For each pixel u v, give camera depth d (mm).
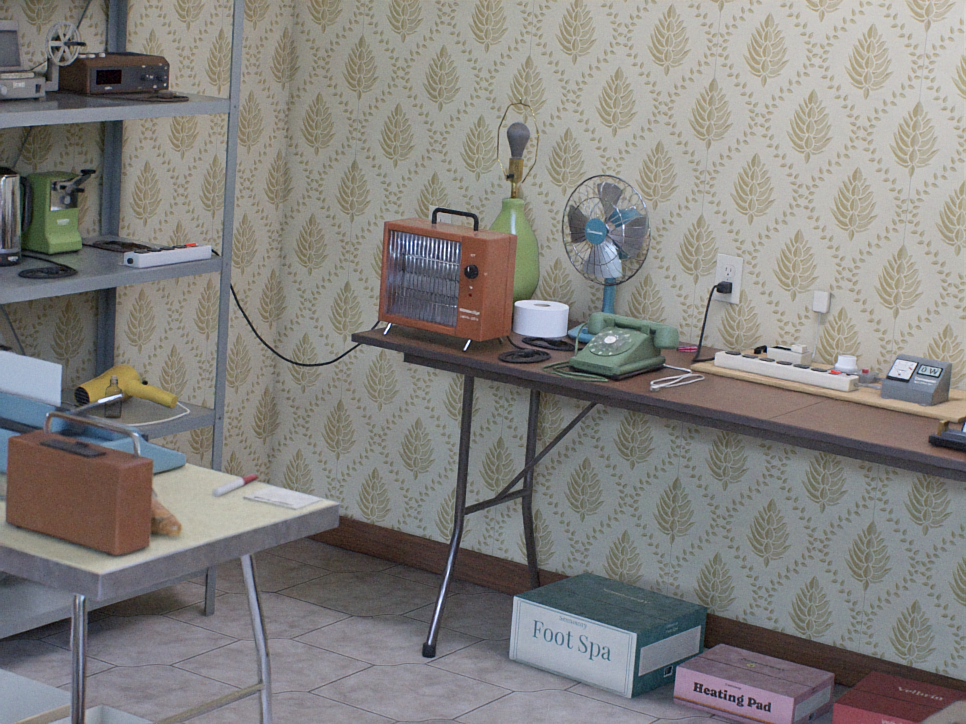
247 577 4034
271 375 6385
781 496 5541
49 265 5231
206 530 3795
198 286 6058
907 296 5287
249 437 6352
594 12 5656
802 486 5506
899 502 5368
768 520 5570
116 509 3591
